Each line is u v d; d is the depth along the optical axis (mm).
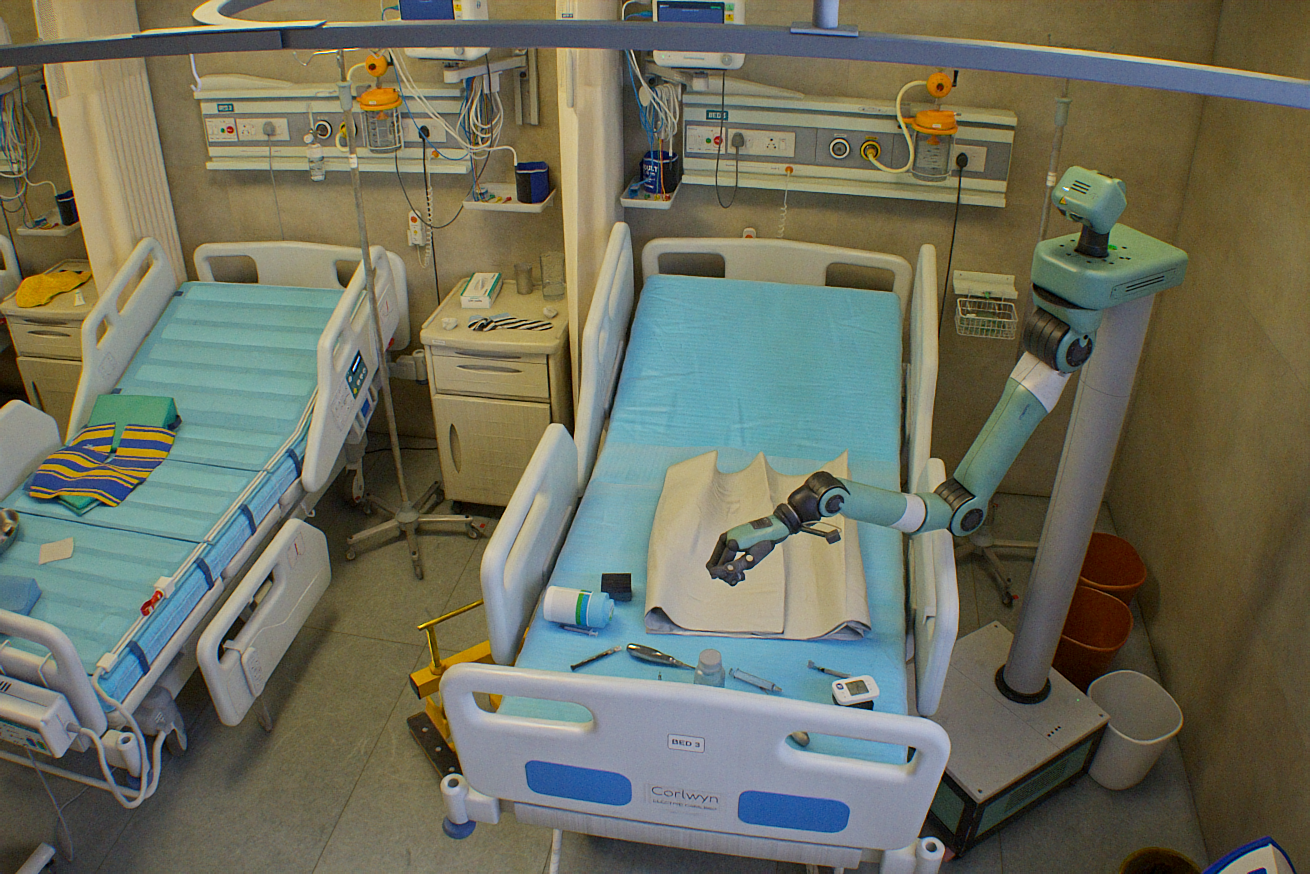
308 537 2993
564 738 1813
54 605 2401
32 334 3727
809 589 2353
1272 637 2275
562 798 1911
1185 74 804
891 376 3017
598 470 2804
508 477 3623
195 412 3232
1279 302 2412
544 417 3460
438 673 2605
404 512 3594
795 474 2781
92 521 2726
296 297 3566
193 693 2966
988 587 3433
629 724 1760
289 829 2552
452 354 3425
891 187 3318
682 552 2404
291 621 2909
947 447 3855
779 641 2218
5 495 2865
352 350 3246
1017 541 3501
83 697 2070
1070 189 1806
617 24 882
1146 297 1972
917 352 2914
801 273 3415
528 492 2328
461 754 1894
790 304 3216
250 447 3075
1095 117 3113
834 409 2952
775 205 3475
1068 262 1852
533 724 1831
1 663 2074
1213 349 2863
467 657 2665
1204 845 2463
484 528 3728
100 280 3604
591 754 1823
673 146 3426
